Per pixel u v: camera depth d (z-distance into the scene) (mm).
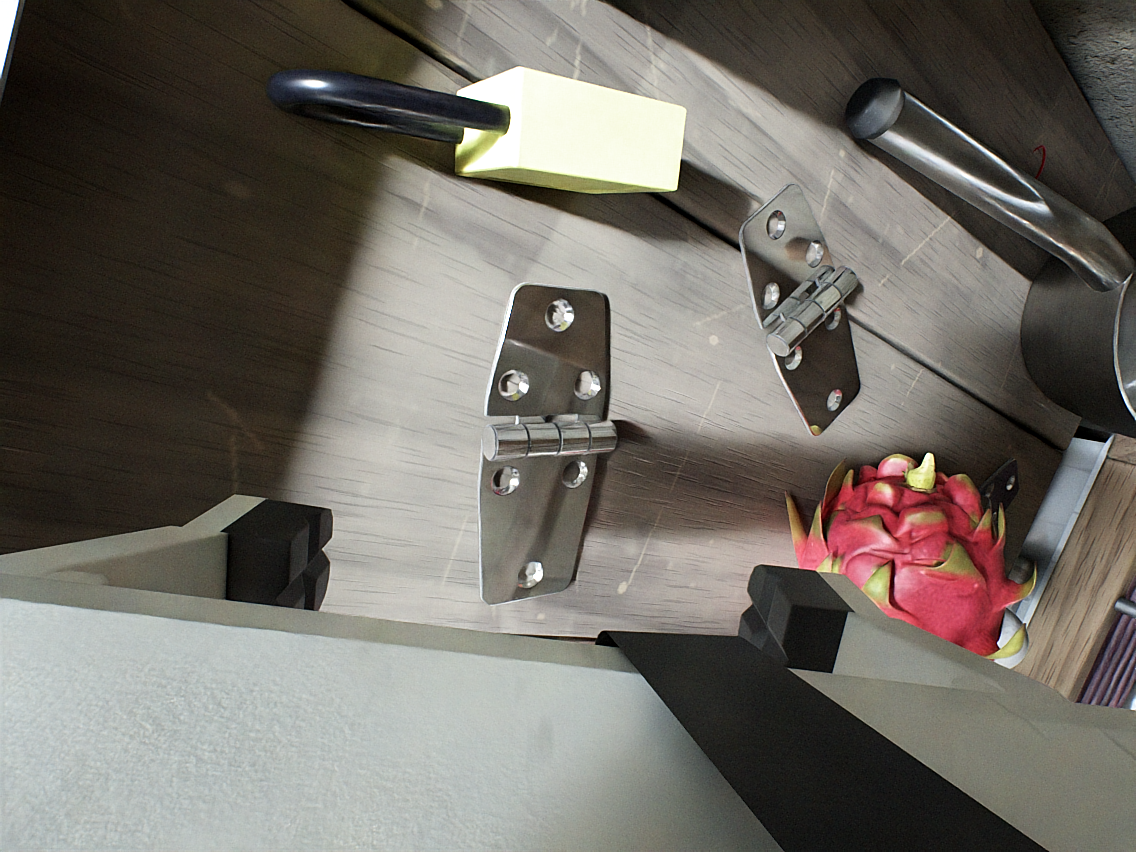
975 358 344
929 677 81
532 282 192
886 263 280
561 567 227
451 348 184
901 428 325
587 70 182
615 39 184
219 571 85
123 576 74
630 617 257
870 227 268
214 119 140
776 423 271
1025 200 252
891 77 249
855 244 266
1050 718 54
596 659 53
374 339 172
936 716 51
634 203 203
